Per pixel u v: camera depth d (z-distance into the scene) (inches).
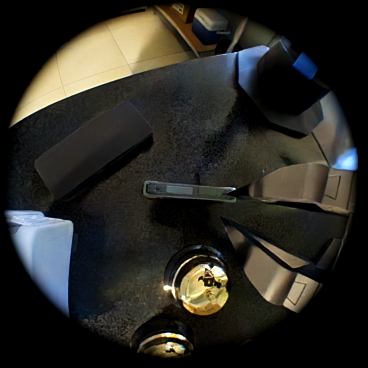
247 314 7.53
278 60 8.20
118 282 6.83
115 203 7.47
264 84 9.83
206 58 10.22
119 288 6.78
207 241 7.92
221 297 5.80
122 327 6.41
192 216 8.02
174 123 8.81
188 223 7.92
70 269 6.54
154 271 7.21
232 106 9.77
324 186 2.70
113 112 7.32
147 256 7.29
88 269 6.70
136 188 7.78
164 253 7.45
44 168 6.29
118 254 7.07
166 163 8.29
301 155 10.12
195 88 9.53
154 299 6.95
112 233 7.20
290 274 2.63
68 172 6.46
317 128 11.03
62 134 7.59
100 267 6.81
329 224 9.59
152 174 8.05
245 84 9.90
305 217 9.28
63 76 46.22
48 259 4.28
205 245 7.64
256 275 3.17
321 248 9.13
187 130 8.87
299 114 10.38
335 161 10.81
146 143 8.07
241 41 51.41
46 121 7.54
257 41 46.07
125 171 7.84
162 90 9.08
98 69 48.89
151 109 8.72
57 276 4.97
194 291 5.70
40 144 7.28
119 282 6.84
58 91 45.02
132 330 6.46
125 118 7.37
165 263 7.37
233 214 8.43
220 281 5.95
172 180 8.18
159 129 8.58
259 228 8.56
